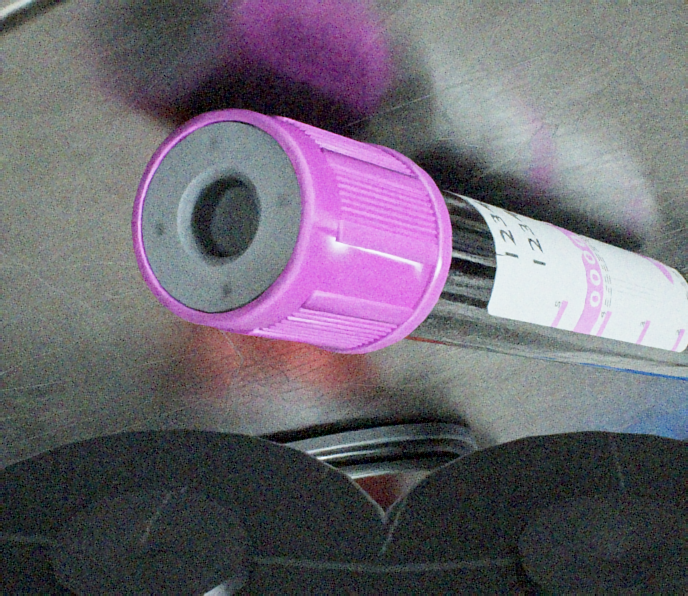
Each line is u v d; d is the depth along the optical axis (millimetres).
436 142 139
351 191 117
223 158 116
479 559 58
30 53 104
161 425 195
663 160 160
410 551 58
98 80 111
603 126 147
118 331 159
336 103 126
